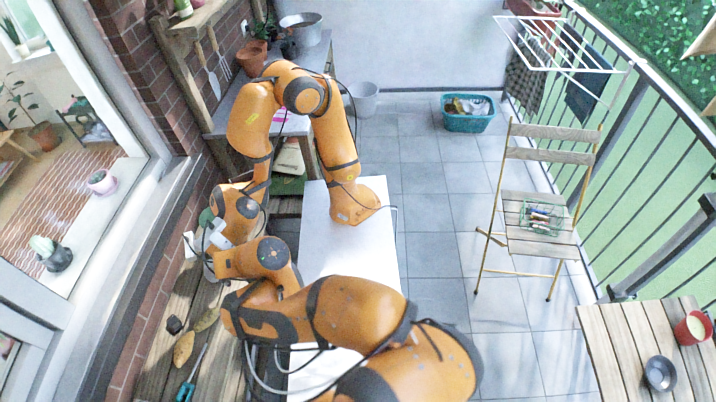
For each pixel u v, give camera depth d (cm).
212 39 131.2
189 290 109.6
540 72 137.2
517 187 209.4
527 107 154.1
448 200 206.9
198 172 125.1
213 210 91.8
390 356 37.3
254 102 77.6
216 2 114.2
